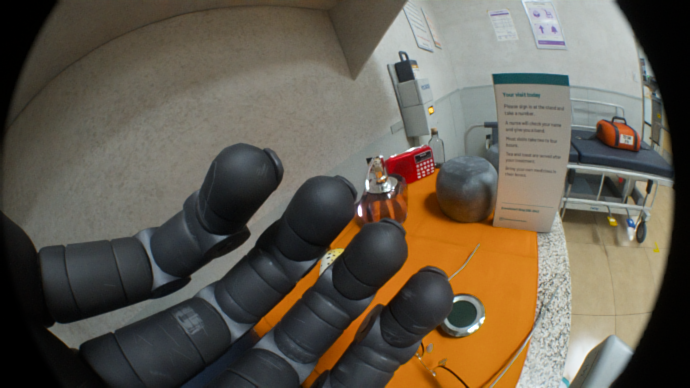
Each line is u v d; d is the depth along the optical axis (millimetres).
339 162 401
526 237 177
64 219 67
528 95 120
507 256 174
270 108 283
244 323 52
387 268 55
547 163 135
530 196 167
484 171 224
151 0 76
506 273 157
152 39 127
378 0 256
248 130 263
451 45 1252
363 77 439
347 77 399
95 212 110
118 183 136
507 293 137
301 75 316
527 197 170
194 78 192
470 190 228
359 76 428
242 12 211
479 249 206
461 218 256
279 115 296
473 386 77
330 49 356
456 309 147
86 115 84
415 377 110
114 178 131
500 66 1055
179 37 156
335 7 314
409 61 481
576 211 759
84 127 85
